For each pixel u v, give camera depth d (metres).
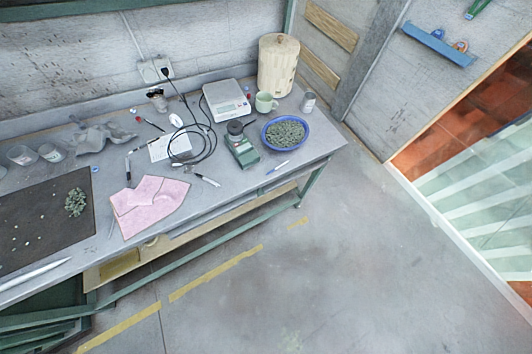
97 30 0.643
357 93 1.868
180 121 0.792
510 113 2.110
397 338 1.196
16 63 0.610
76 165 0.696
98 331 1.109
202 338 1.127
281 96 0.969
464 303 1.325
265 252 1.401
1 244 0.545
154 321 1.151
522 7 0.902
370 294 1.311
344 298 1.287
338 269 1.378
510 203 1.786
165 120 0.844
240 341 1.133
